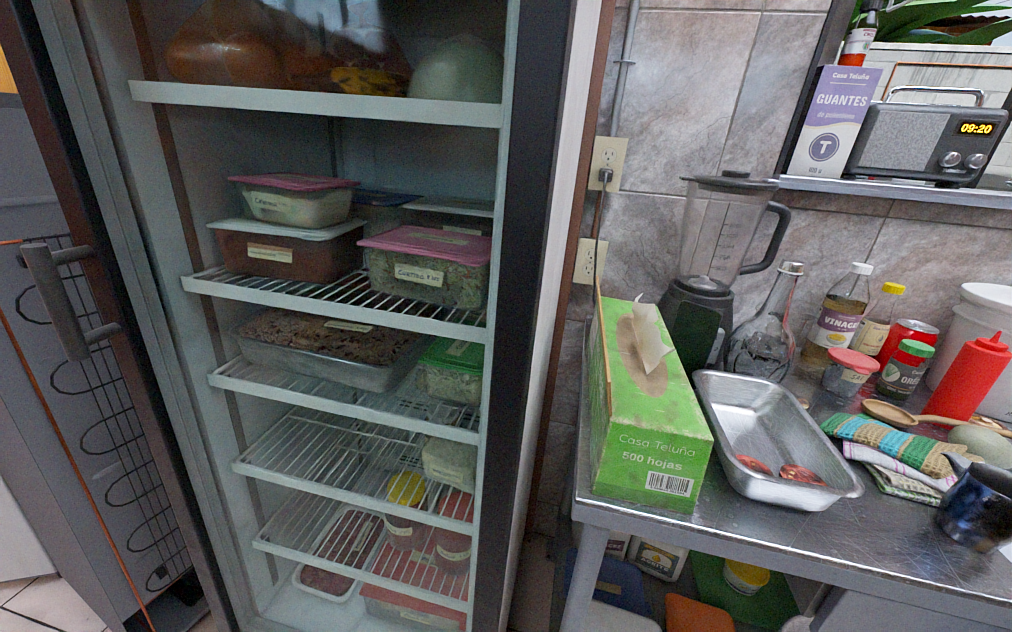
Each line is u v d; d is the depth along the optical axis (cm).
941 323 90.0
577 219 95.1
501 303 40.2
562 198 55.3
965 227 82.3
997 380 73.8
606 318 74.8
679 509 50.8
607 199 96.0
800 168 86.6
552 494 136.6
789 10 75.6
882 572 45.7
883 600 47.3
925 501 55.0
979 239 82.5
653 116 87.3
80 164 47.1
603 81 86.9
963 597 44.5
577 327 110.6
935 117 79.4
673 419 49.2
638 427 47.5
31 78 42.6
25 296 65.6
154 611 111.0
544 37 30.6
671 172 90.7
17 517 107.1
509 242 37.6
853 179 87.9
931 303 88.9
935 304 88.8
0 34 41.4
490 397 45.1
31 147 62.2
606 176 84.0
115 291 52.8
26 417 69.2
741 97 82.4
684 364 77.7
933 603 45.7
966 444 62.6
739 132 84.8
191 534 72.2
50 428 72.4
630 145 90.5
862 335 87.3
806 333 97.4
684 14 79.4
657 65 83.6
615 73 85.8
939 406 71.8
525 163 34.5
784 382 82.5
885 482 57.1
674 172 90.5
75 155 46.5
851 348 89.5
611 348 64.2
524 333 40.9
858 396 79.6
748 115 83.3
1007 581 45.7
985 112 77.5
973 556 48.4
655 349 57.5
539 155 34.0
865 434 62.9
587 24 49.4
